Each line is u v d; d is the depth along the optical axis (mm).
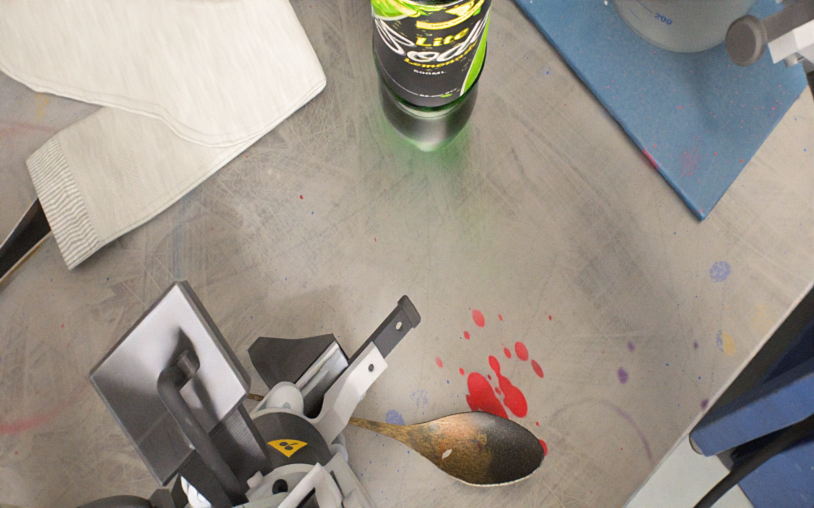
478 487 459
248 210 498
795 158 500
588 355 474
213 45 518
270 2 522
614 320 479
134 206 493
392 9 376
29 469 465
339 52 521
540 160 502
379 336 381
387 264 489
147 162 501
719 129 498
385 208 497
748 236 489
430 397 470
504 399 469
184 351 285
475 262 488
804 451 1008
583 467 460
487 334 478
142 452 292
